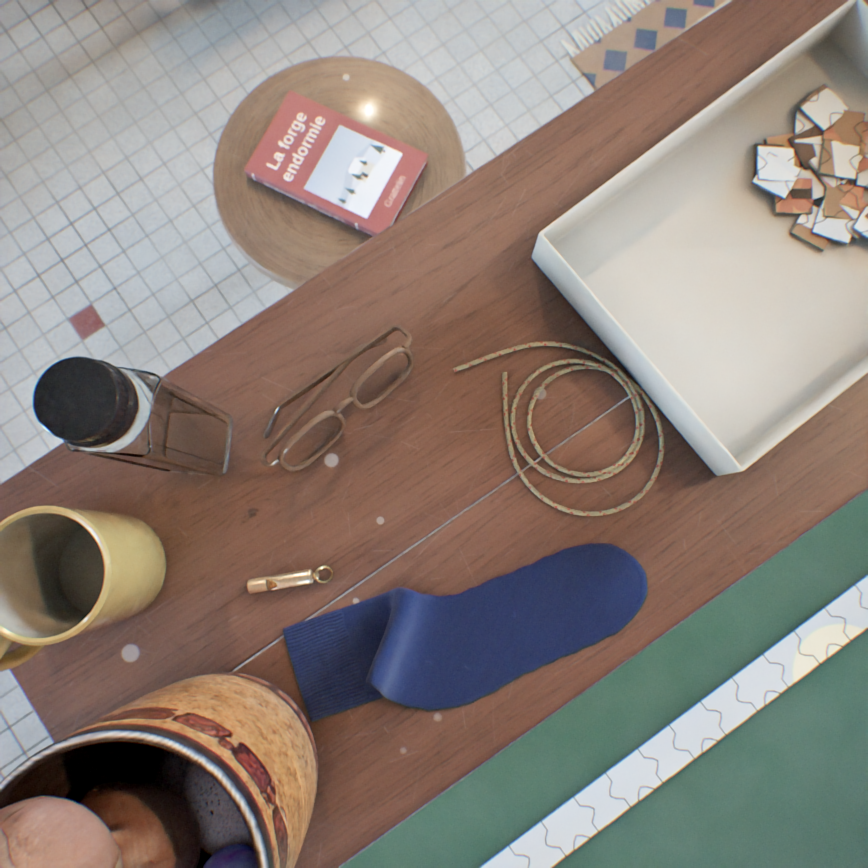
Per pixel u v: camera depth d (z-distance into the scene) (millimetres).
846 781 487
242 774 329
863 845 482
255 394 530
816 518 512
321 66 853
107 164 1323
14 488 525
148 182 1317
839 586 503
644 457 519
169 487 523
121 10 1360
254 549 516
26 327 1288
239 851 372
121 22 1357
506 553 513
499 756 493
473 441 523
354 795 495
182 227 1306
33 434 1264
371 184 816
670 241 534
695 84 554
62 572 510
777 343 524
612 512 512
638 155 547
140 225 1307
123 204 1313
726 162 541
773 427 516
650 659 499
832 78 548
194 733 335
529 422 521
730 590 504
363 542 516
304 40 1346
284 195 834
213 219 1306
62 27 1358
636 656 500
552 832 484
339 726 500
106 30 1356
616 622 503
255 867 368
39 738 1201
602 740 493
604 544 511
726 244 533
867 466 516
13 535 445
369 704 502
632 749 492
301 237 827
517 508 516
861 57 542
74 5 1364
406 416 526
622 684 497
